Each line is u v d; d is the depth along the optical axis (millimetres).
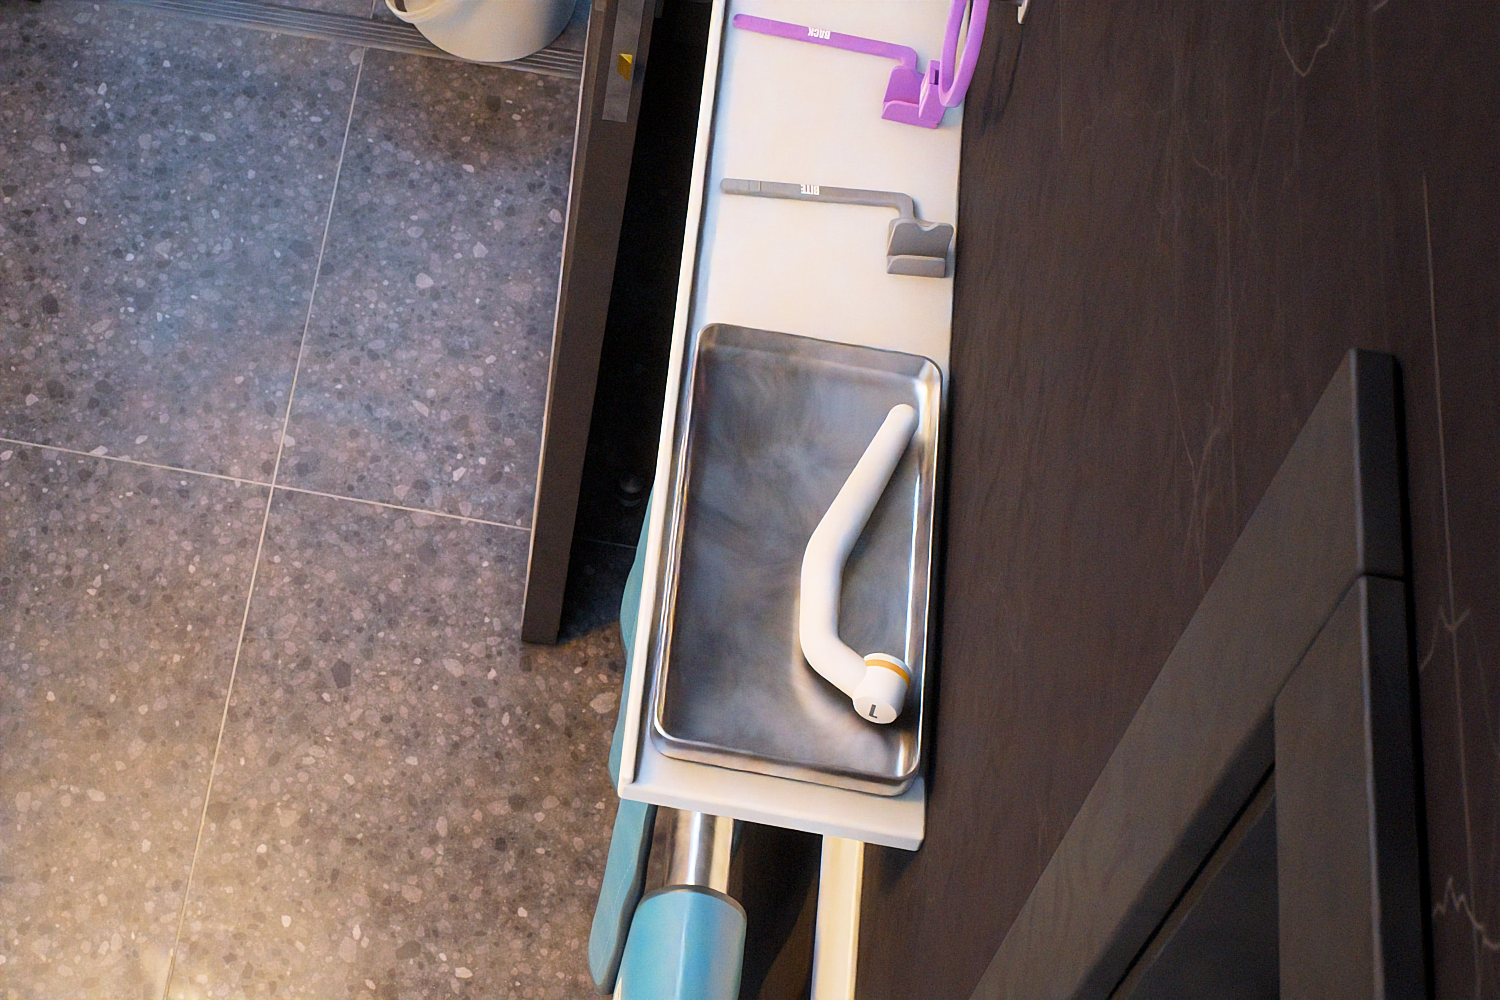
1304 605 590
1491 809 491
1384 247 608
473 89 3394
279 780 2884
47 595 3000
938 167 1344
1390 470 566
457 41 3391
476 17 3337
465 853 2842
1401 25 619
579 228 2314
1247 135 753
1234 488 711
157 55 3417
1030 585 989
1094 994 764
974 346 1214
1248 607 636
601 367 3172
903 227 1291
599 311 2414
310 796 2875
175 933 2791
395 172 3322
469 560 3031
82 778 2882
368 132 3355
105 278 3231
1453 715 519
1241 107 765
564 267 2873
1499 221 533
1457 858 505
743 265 1310
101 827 2853
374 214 3288
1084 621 882
